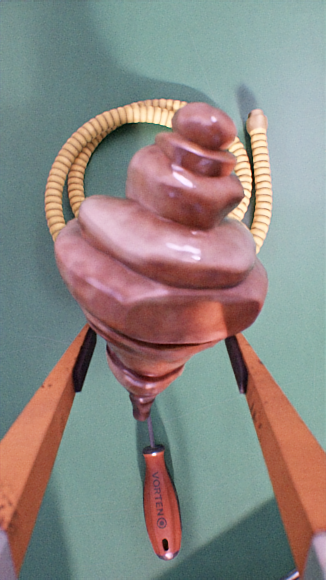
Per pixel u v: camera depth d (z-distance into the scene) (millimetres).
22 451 84
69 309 329
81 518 292
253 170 354
